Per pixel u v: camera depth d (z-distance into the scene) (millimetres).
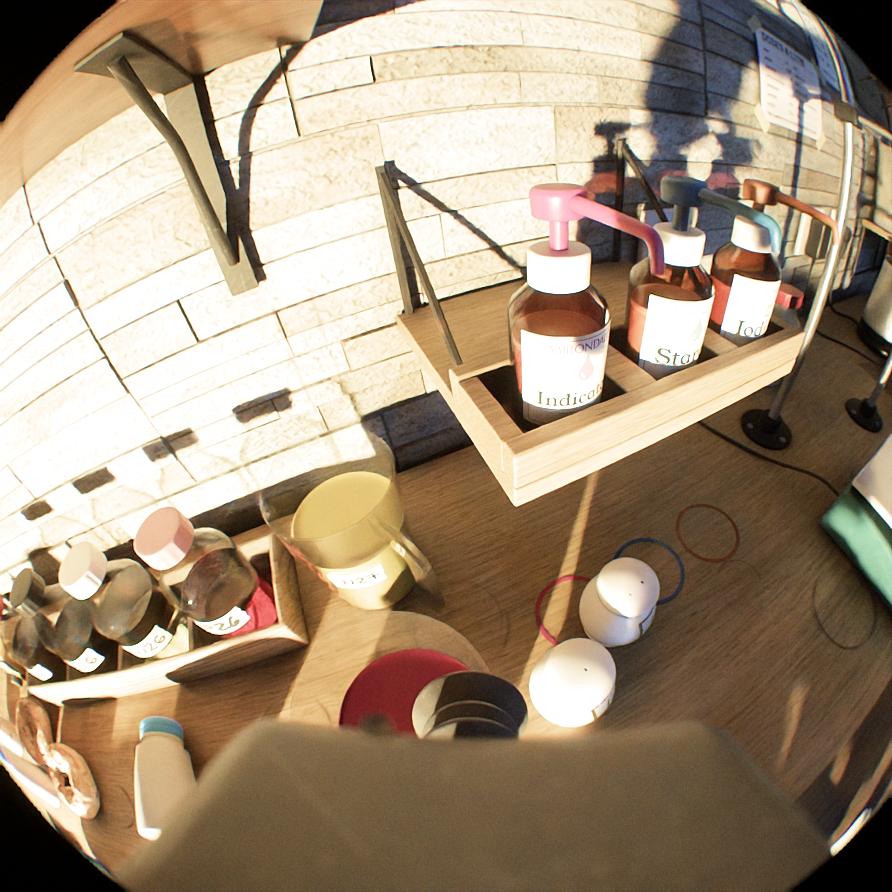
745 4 170
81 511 305
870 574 236
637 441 198
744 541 310
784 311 565
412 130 236
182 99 154
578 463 188
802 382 449
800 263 499
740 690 223
